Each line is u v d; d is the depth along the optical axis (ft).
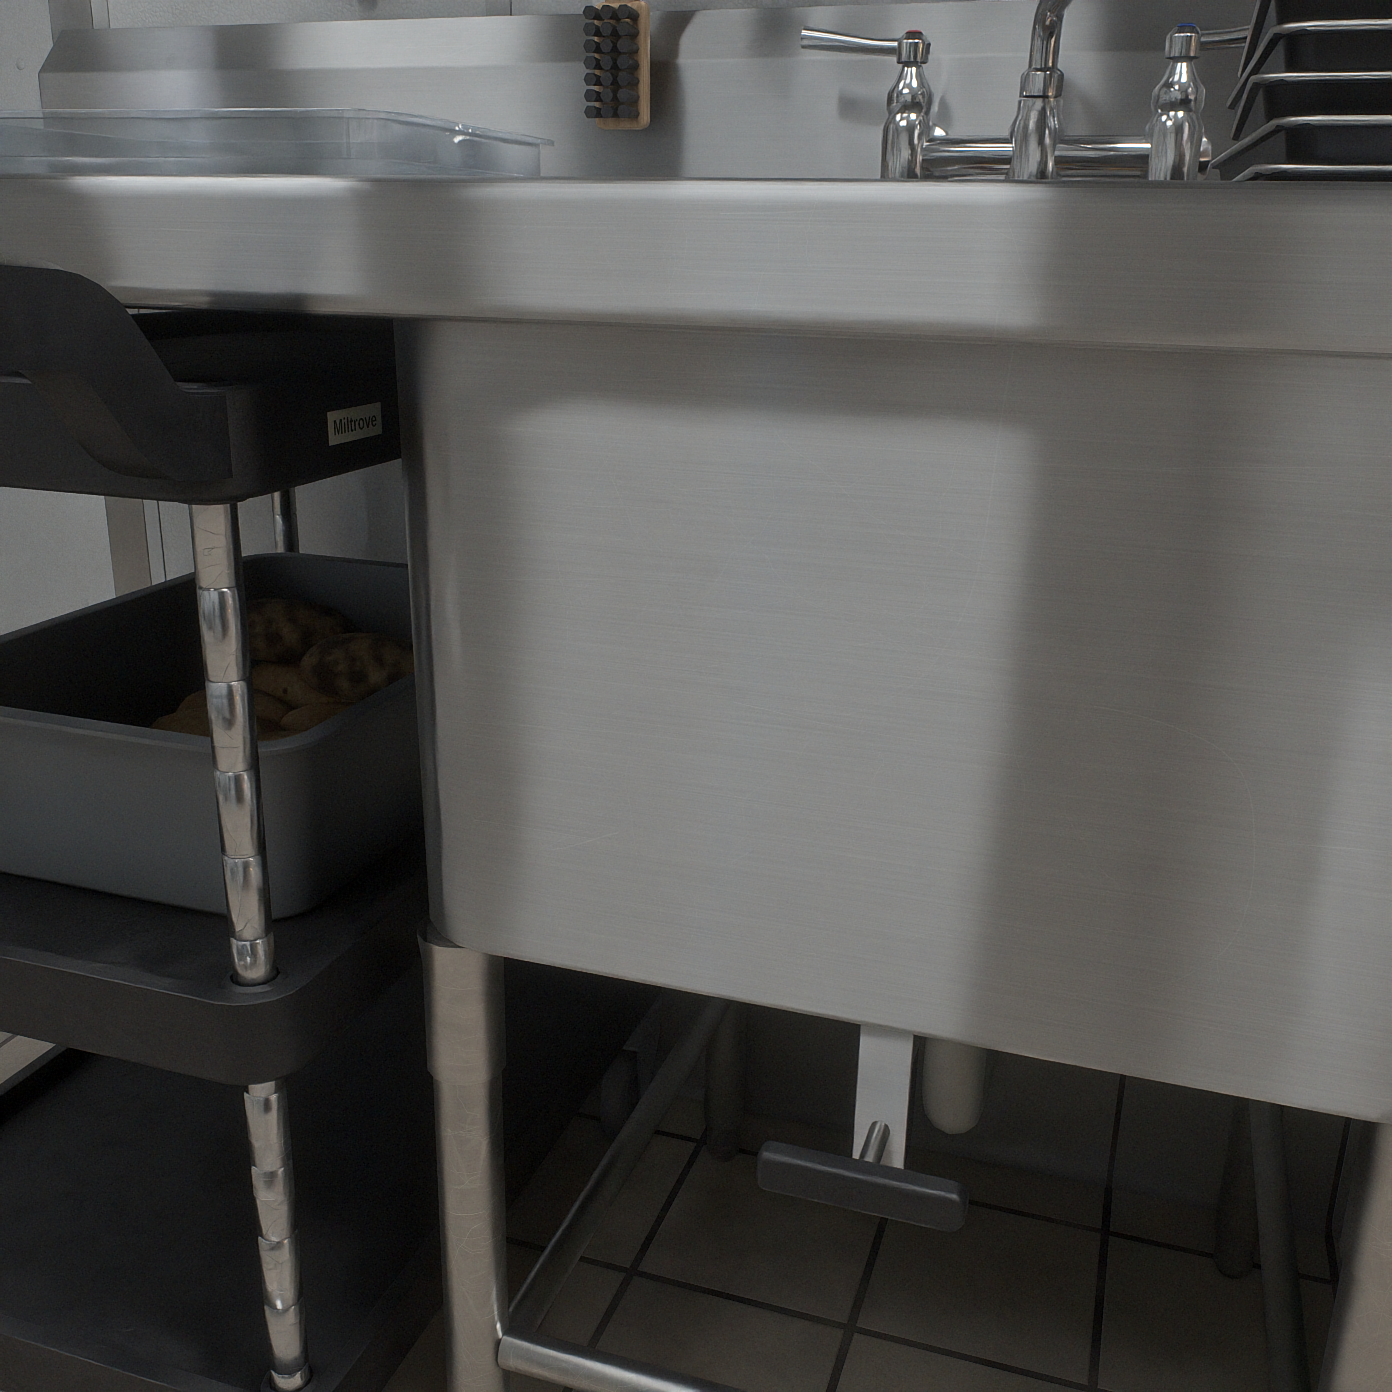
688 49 3.947
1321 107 1.802
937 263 1.785
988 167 3.533
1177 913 2.072
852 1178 2.217
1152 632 1.961
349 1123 3.880
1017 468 1.952
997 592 2.014
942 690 2.085
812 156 3.896
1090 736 2.034
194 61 4.439
